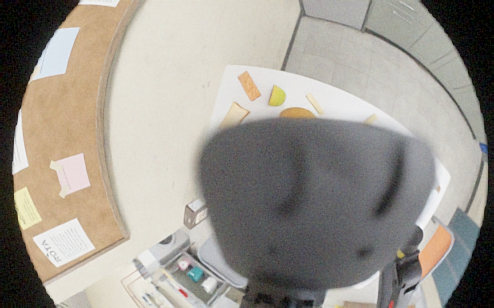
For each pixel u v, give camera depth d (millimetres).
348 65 721
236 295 1942
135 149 305
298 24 735
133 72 194
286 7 475
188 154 528
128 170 303
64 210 96
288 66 955
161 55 230
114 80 160
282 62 877
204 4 195
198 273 1850
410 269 85
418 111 476
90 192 182
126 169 295
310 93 352
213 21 272
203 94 449
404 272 93
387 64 518
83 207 160
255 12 361
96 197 202
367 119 292
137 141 302
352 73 731
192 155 553
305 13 625
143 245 431
